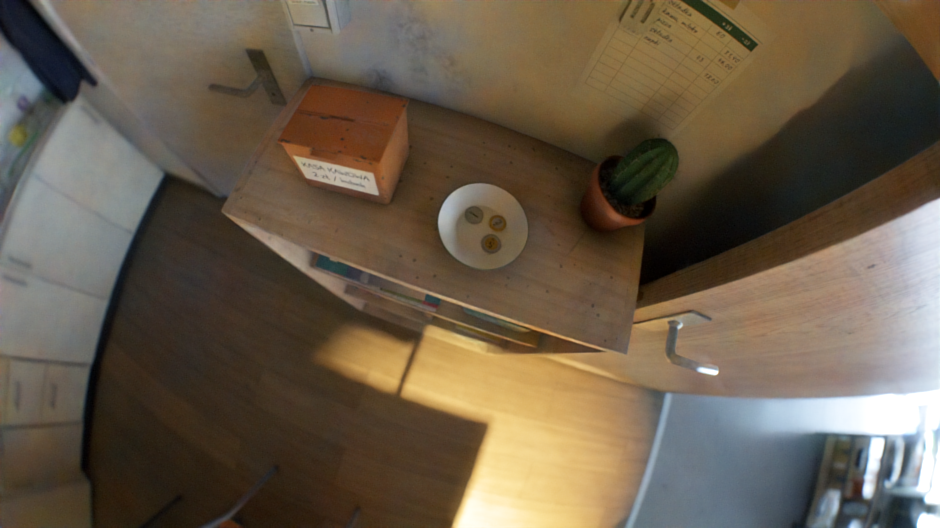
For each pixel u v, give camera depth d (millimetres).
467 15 292
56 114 482
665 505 1223
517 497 1192
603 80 316
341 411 1214
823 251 156
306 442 1149
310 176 352
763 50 186
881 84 112
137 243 1234
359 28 337
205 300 1244
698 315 358
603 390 1376
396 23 322
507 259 364
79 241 792
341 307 1339
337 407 1216
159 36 360
